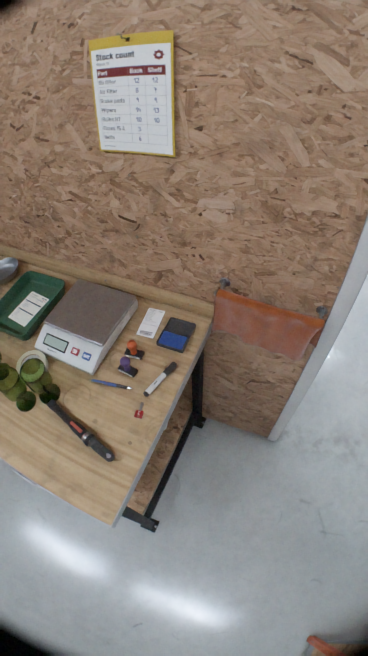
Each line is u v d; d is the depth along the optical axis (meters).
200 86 0.578
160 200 0.857
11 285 1.218
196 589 1.184
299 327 0.928
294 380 1.239
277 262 0.868
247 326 1.001
